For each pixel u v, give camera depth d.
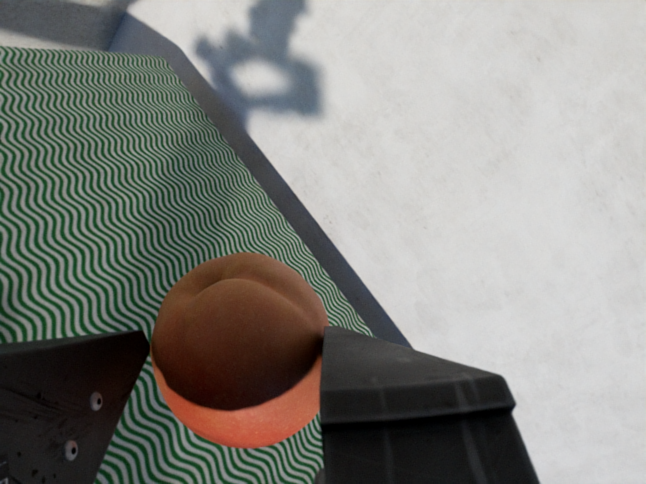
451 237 0.764
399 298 0.873
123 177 0.548
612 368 0.661
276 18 0.782
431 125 0.708
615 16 0.476
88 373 0.097
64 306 0.383
